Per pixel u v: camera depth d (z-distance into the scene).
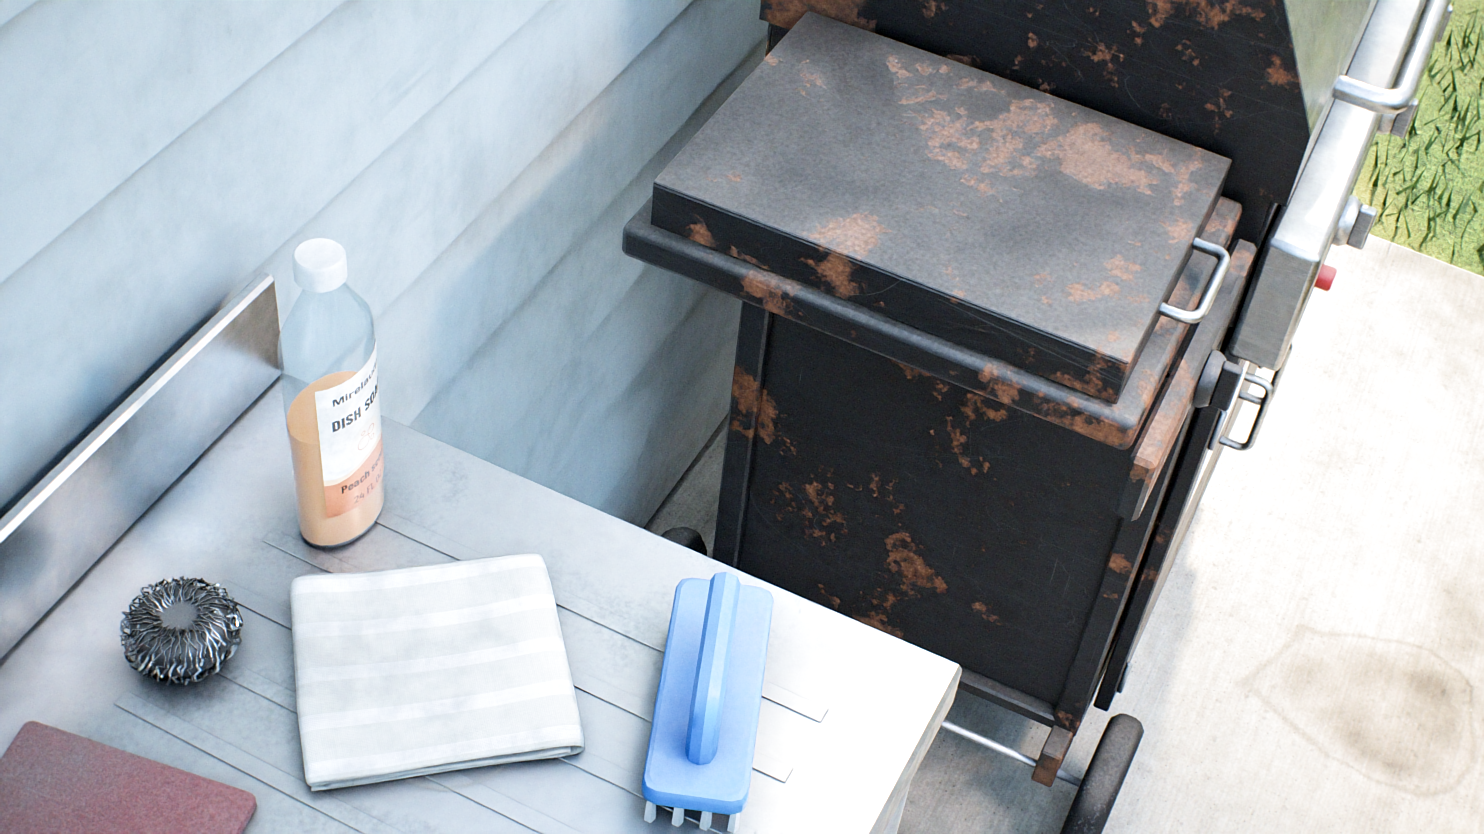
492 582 1.193
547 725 1.118
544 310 1.834
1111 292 1.401
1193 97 1.525
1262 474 2.586
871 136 1.510
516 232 1.701
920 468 1.953
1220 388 1.498
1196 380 1.461
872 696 1.172
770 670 1.179
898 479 1.977
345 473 1.173
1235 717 2.286
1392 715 2.307
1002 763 2.211
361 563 1.210
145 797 1.062
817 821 1.104
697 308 2.273
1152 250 1.440
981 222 1.445
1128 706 2.285
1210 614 2.400
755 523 2.123
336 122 1.338
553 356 1.888
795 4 1.645
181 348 1.205
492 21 1.494
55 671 1.128
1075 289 1.399
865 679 1.181
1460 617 2.431
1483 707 2.327
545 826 1.084
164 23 1.112
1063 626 2.004
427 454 1.282
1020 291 1.392
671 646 1.135
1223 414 1.760
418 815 1.083
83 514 1.155
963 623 2.072
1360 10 1.629
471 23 1.465
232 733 1.110
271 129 1.268
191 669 1.121
